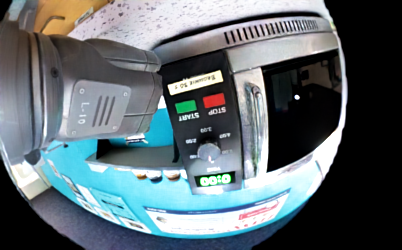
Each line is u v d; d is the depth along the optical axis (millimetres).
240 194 797
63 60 52
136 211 1210
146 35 215
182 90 240
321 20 120
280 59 178
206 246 844
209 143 220
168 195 993
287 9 161
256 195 755
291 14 188
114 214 1382
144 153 861
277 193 686
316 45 139
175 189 957
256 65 195
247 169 224
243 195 790
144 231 1350
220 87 221
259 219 756
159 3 128
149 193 1055
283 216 630
